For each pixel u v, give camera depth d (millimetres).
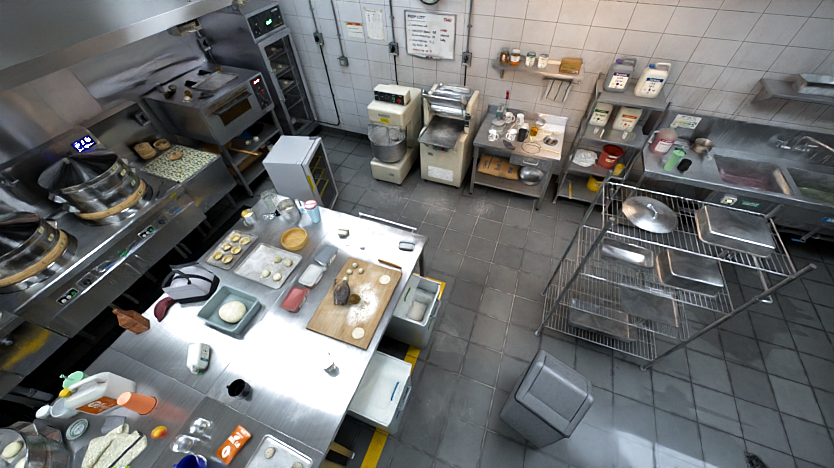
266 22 3569
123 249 2705
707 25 2601
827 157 2943
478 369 2641
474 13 3127
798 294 3065
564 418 1790
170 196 2937
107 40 2179
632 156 3518
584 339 2797
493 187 4118
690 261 1967
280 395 1801
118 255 2681
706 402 2463
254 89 3604
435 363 2676
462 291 3123
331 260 2374
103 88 2977
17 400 2312
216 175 3350
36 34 1973
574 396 1762
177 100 3196
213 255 2424
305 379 1856
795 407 2435
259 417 1730
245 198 4028
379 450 2283
